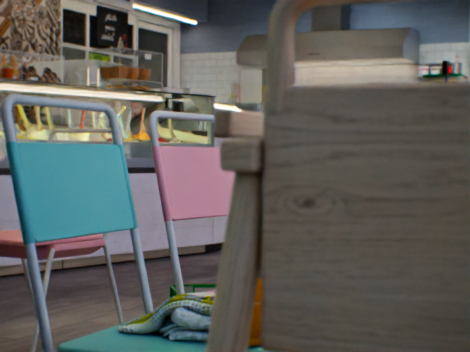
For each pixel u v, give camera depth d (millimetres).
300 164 712
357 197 694
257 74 8264
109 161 1699
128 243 6512
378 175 687
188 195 2026
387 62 12580
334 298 703
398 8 12575
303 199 711
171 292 4792
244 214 731
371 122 688
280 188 719
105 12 10234
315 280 709
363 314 693
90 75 6605
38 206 1469
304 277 712
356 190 694
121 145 1747
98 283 5538
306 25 13121
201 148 2107
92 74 6619
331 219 702
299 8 712
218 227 7311
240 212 733
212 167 2131
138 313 4513
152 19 13221
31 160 1477
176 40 13864
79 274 5940
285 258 718
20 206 1434
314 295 709
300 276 713
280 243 720
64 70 10058
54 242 3142
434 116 669
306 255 711
